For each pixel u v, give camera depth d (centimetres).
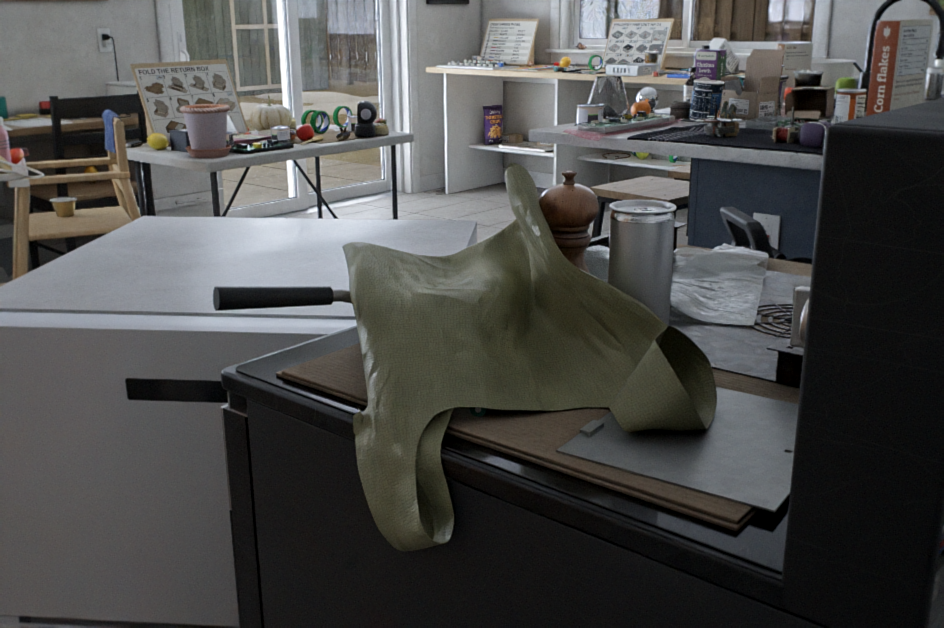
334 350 100.8
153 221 200.5
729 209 217.6
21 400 138.7
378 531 85.4
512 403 82.9
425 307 88.2
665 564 65.9
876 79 256.5
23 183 310.8
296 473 91.5
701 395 85.0
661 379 77.5
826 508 57.1
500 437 78.5
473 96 691.1
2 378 137.9
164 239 184.8
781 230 242.7
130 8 509.3
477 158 707.0
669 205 88.8
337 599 91.9
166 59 528.4
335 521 89.2
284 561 96.3
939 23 299.8
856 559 56.6
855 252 52.5
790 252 242.4
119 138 322.3
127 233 189.9
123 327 134.6
